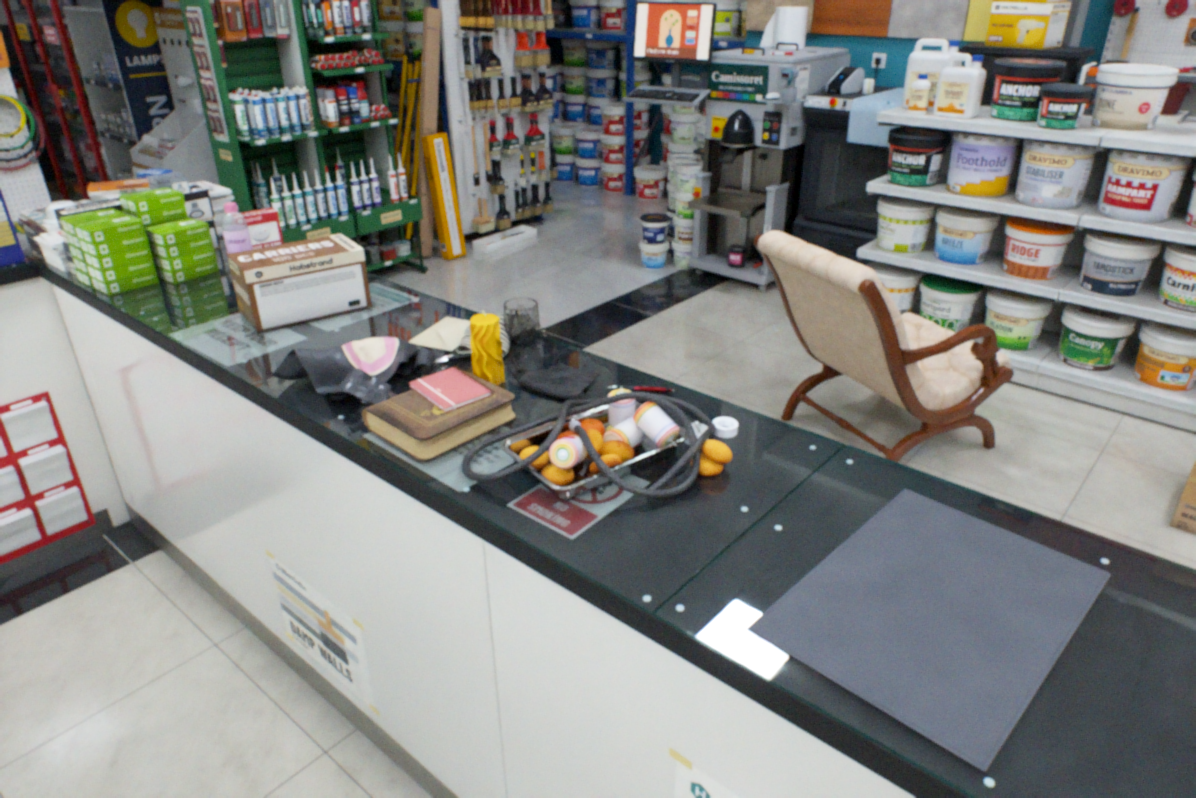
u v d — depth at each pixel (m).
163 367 2.209
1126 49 5.057
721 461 1.446
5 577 2.784
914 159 4.044
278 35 4.618
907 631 1.115
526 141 6.102
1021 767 0.938
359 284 2.154
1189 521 2.966
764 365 4.248
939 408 3.272
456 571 1.542
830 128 4.816
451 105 5.592
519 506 1.396
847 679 1.040
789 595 1.179
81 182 6.076
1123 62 5.012
